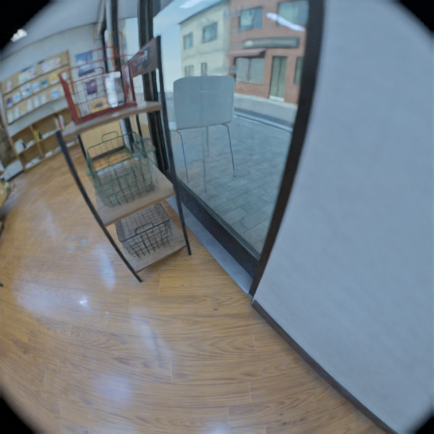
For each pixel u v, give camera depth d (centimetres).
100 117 38.3
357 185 21.5
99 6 87.1
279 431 35.1
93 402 36.5
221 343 63.3
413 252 16.4
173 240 89.0
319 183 27.1
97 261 88.0
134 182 69.9
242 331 67.1
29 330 49.1
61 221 110.6
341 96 17.0
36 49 90.5
